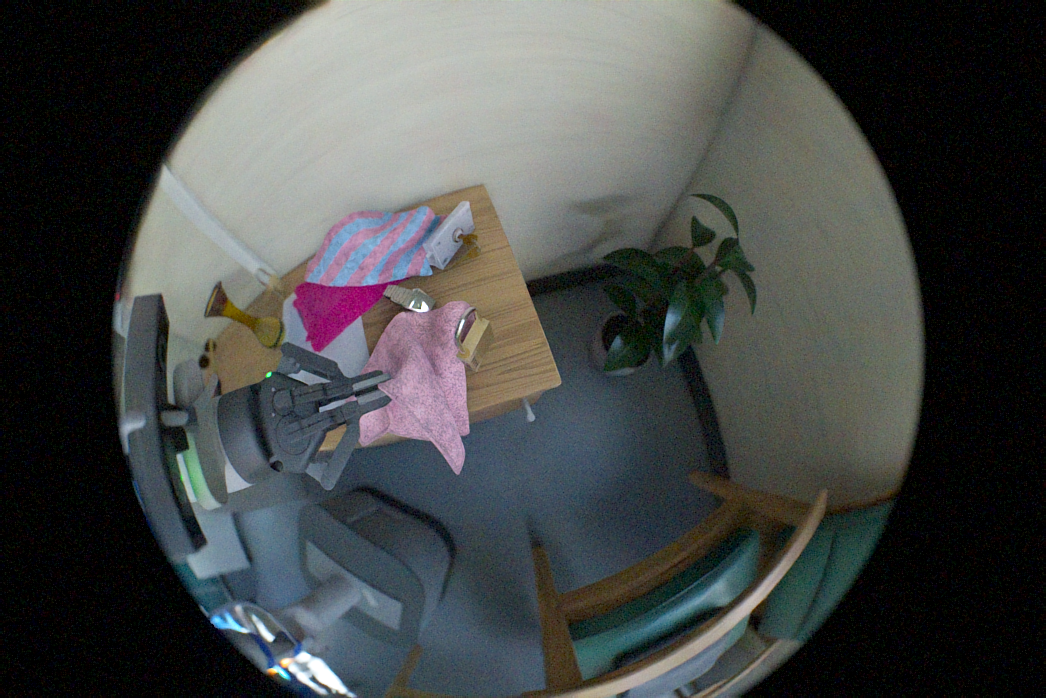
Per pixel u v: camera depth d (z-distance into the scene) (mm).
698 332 445
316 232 327
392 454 729
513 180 410
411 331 252
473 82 194
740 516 318
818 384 229
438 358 253
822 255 162
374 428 259
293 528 580
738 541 252
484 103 236
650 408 761
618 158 391
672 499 652
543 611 300
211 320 272
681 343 417
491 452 734
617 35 108
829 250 138
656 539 605
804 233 191
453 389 251
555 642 197
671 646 92
